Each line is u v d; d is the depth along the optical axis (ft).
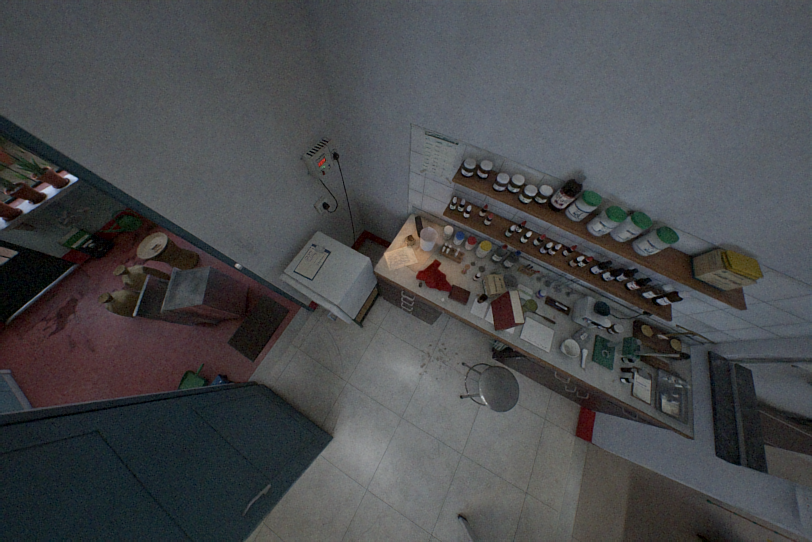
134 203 2.105
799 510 2.197
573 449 5.538
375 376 6.318
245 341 6.613
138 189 2.086
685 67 1.618
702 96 1.689
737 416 3.185
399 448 5.536
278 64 2.748
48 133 1.468
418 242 5.076
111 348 6.368
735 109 1.644
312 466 5.301
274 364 6.369
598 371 3.910
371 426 5.749
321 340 6.728
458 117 2.977
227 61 2.258
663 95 1.808
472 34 2.152
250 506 2.611
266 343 6.621
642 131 2.083
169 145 2.157
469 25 2.103
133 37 1.619
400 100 3.183
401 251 4.961
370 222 7.158
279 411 5.221
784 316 2.731
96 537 1.588
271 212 3.837
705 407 3.487
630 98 1.940
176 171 2.315
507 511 4.964
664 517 4.874
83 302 7.000
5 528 1.351
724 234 2.387
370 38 2.648
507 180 2.986
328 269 4.534
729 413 3.208
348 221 6.567
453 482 5.223
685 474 3.313
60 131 1.513
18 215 5.707
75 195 6.852
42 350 6.249
